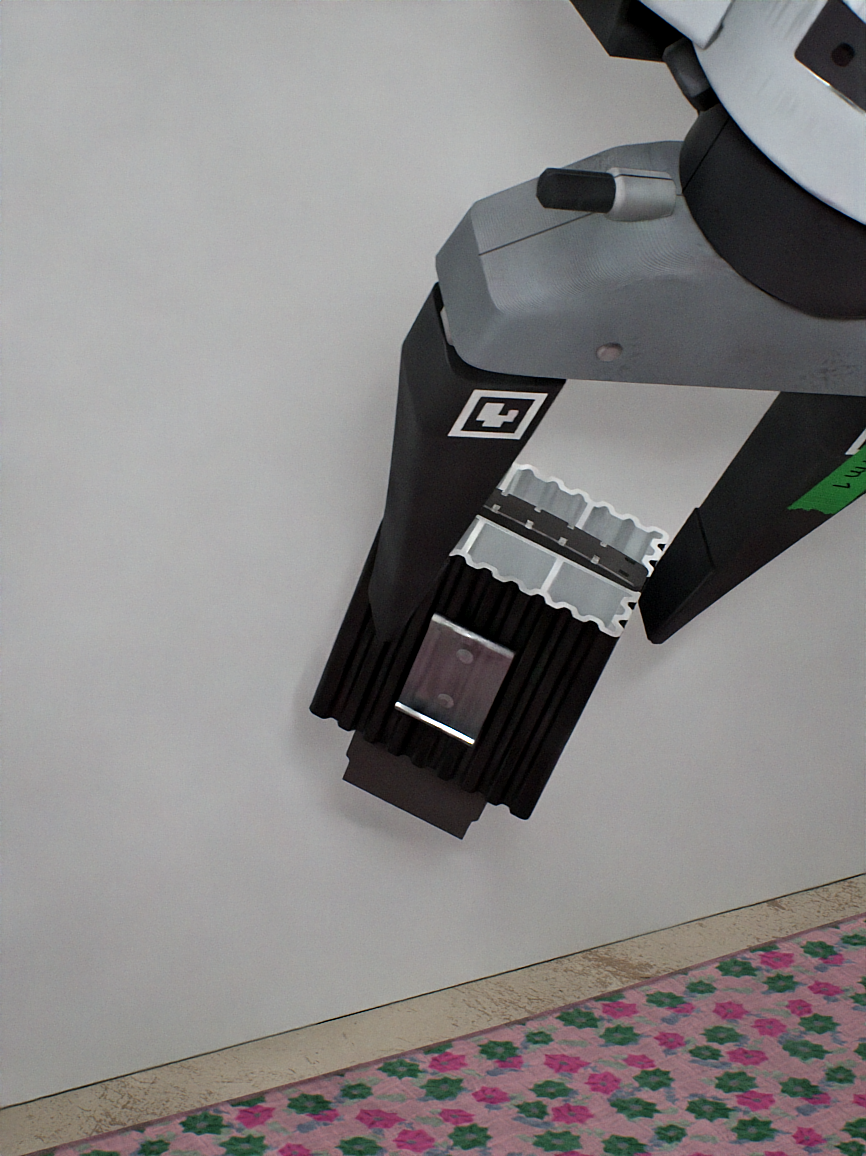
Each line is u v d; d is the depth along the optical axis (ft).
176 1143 3.123
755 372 1.811
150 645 3.138
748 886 3.848
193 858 3.261
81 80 2.881
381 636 2.123
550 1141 3.149
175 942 3.281
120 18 2.887
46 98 2.863
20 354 2.932
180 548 3.124
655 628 2.217
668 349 1.763
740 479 2.084
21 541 2.999
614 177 1.679
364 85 3.091
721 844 3.791
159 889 3.245
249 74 2.999
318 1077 3.297
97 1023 3.247
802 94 1.494
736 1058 3.373
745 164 1.637
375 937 3.466
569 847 3.621
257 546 3.186
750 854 3.832
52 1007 3.202
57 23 2.846
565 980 3.599
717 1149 3.138
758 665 3.733
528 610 2.110
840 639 3.814
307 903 3.385
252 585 3.198
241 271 3.066
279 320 3.115
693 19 1.507
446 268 1.769
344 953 3.443
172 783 3.212
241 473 3.144
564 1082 3.299
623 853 3.684
